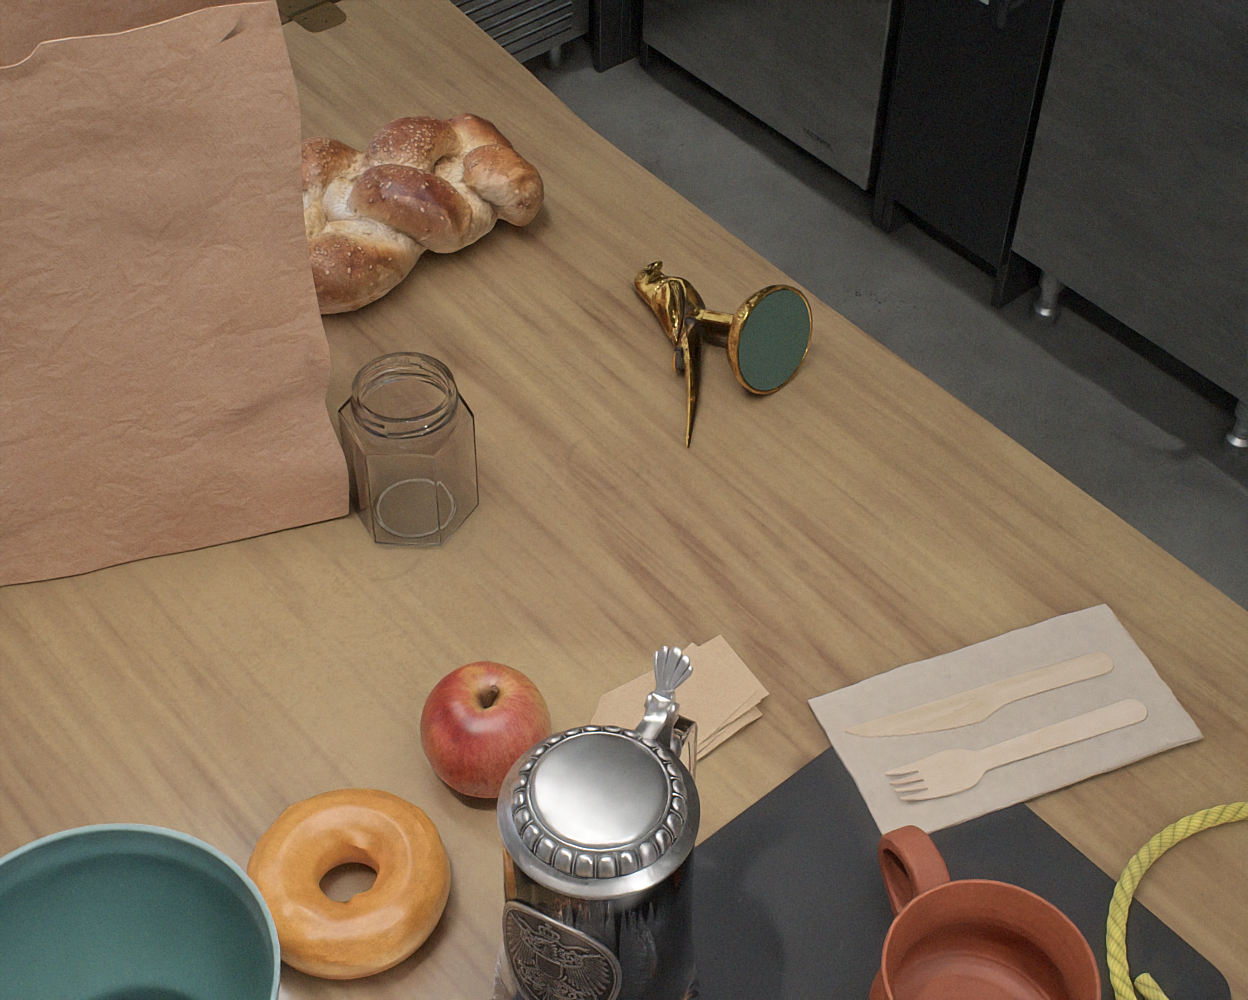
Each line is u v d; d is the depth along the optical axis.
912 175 2.719
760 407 1.218
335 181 1.281
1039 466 1.187
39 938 0.883
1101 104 2.377
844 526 1.147
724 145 2.999
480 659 1.070
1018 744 1.026
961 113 2.580
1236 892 0.977
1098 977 0.859
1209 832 1.002
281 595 1.100
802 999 0.925
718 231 1.341
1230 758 1.035
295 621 1.086
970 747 1.027
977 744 1.029
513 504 1.154
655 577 1.116
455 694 0.971
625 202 1.361
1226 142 2.253
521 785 0.804
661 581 1.114
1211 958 0.950
